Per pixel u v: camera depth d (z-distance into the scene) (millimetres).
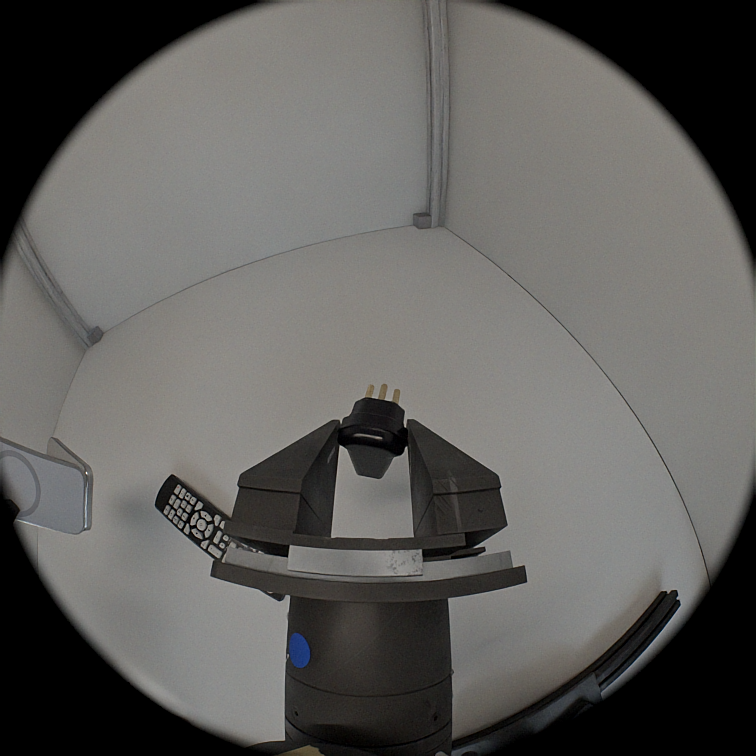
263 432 301
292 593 56
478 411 302
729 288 89
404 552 66
